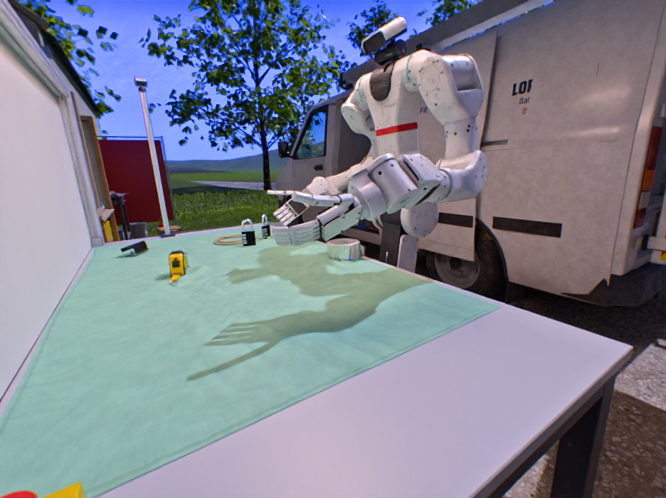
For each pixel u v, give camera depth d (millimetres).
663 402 1418
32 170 740
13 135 659
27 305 560
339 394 400
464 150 859
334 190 1485
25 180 678
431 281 780
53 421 373
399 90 967
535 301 2502
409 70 915
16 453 331
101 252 1237
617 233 1575
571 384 400
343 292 731
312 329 565
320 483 287
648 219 1990
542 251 1875
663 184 2378
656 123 1445
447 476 288
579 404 385
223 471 302
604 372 421
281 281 819
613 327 2068
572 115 1656
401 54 980
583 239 1687
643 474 1099
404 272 853
